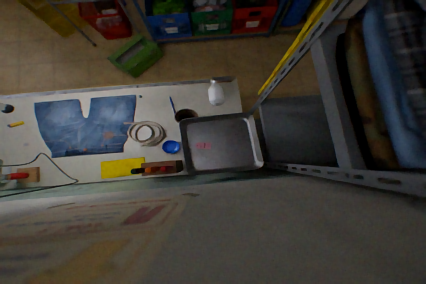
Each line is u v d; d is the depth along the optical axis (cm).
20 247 15.6
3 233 19.7
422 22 19.8
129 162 74.3
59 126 76.5
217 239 14.1
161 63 167.2
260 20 148.8
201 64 167.0
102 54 168.7
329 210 18.5
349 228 14.1
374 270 9.2
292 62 39.2
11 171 74.3
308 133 66.1
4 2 177.0
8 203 39.9
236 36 165.4
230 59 167.6
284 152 65.1
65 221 22.4
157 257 12.2
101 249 14.0
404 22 20.3
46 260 13.0
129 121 76.8
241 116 51.9
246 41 170.2
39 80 165.1
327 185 30.9
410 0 20.4
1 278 11.2
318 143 65.6
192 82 79.5
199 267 10.7
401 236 12.3
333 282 8.6
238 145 51.4
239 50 168.9
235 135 51.8
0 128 76.9
